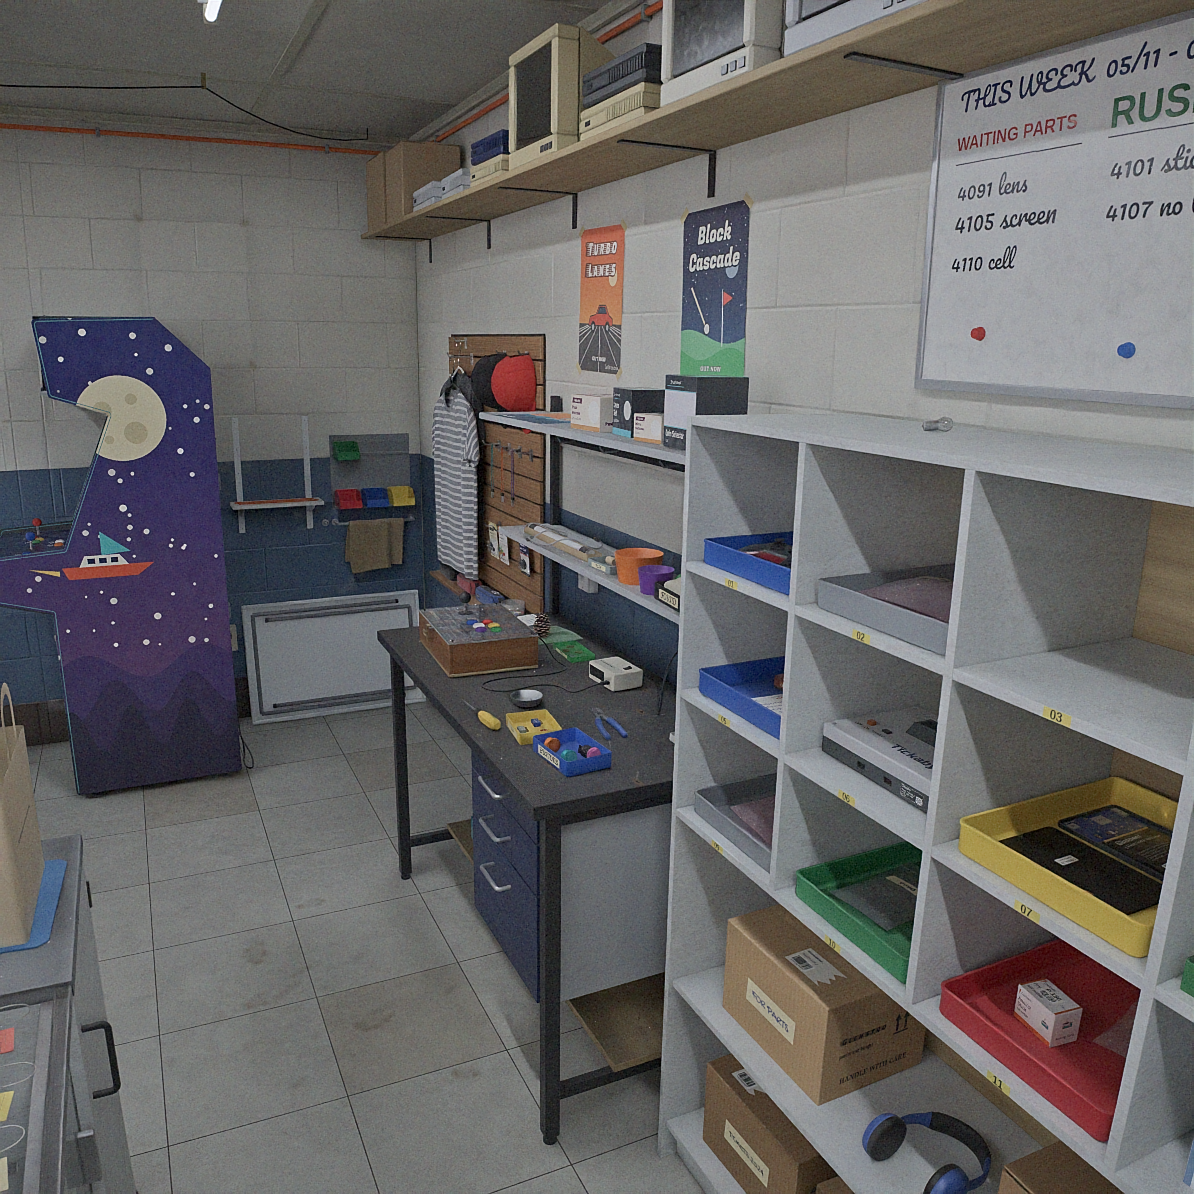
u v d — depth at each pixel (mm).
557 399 3058
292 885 3158
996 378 1519
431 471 4486
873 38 1347
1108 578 1295
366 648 4678
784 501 1836
